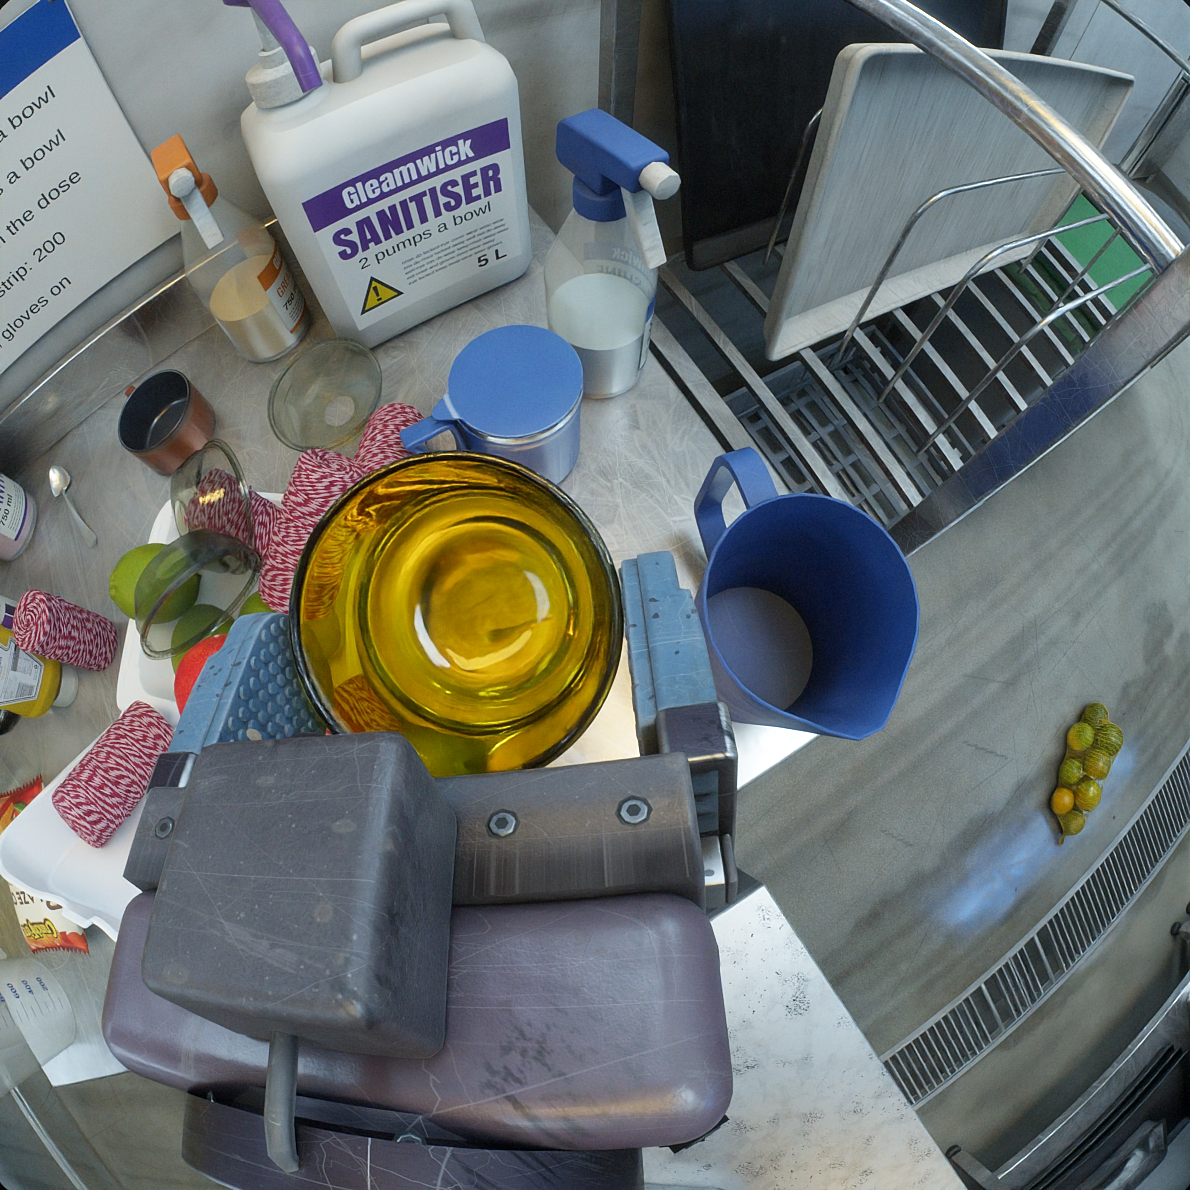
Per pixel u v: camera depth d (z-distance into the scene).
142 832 0.090
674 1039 0.061
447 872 0.077
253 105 0.316
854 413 0.670
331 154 0.322
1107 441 1.507
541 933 0.073
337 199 0.357
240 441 0.503
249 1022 0.053
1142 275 0.875
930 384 1.385
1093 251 0.875
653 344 0.688
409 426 0.451
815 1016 0.393
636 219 0.324
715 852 0.107
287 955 0.053
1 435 0.436
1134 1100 0.759
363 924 0.055
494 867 0.081
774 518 0.359
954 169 0.529
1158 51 0.618
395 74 0.316
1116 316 0.620
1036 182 0.618
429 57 0.321
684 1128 0.054
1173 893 1.173
